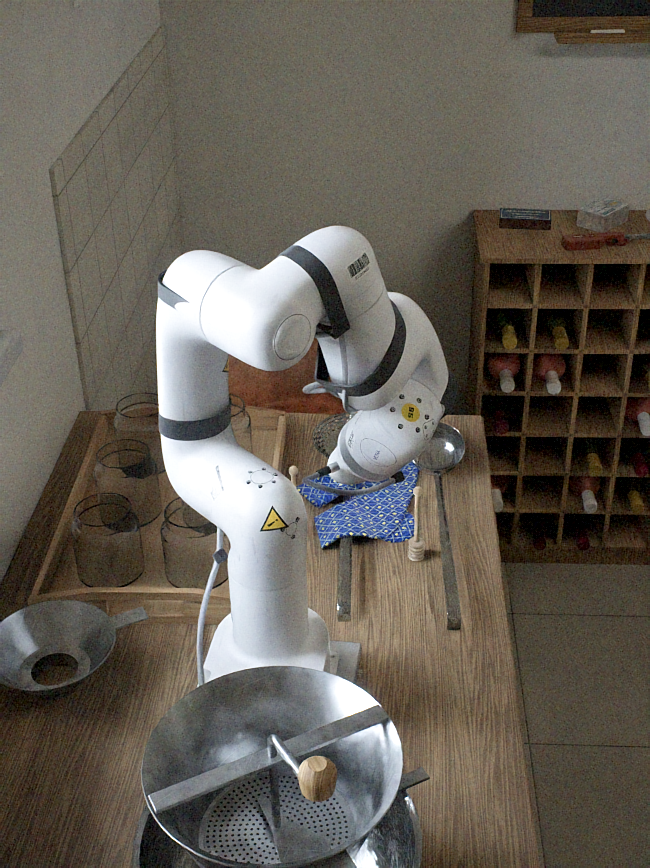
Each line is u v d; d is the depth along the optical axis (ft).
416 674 4.211
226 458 3.675
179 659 4.300
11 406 4.843
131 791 3.772
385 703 4.089
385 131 8.200
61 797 3.756
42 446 5.287
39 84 5.175
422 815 3.669
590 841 6.931
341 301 3.330
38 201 5.181
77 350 5.830
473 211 8.445
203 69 8.028
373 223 8.583
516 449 8.778
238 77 8.046
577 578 9.046
